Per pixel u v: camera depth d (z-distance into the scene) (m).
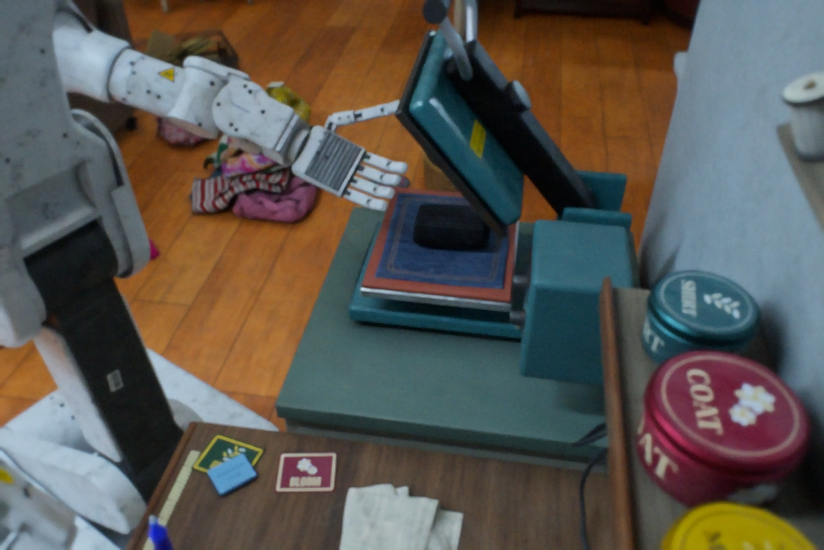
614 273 0.802
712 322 0.588
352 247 1.236
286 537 0.861
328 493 0.908
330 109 3.395
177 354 2.156
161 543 0.720
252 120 1.018
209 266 2.481
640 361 0.629
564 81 3.646
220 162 2.855
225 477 0.913
